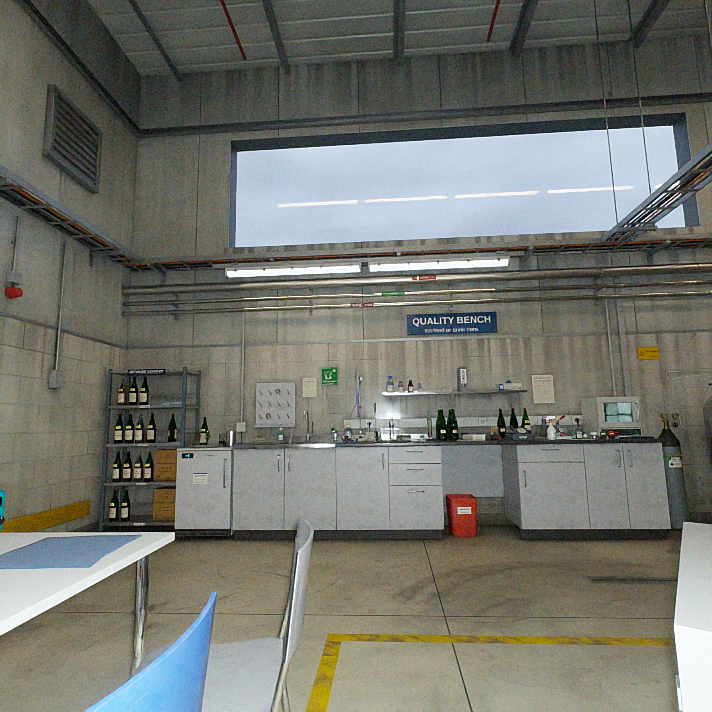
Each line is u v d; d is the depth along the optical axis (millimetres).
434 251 4901
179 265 5184
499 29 5141
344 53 5460
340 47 5389
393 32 5149
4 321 3583
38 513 3851
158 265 5104
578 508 4040
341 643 2231
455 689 1832
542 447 4134
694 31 5216
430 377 4951
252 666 1220
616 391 4791
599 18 5025
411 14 4931
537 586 2942
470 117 5338
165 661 578
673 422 4422
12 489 3614
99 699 1808
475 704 1732
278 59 5517
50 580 1051
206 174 5480
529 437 4274
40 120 4020
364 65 5530
